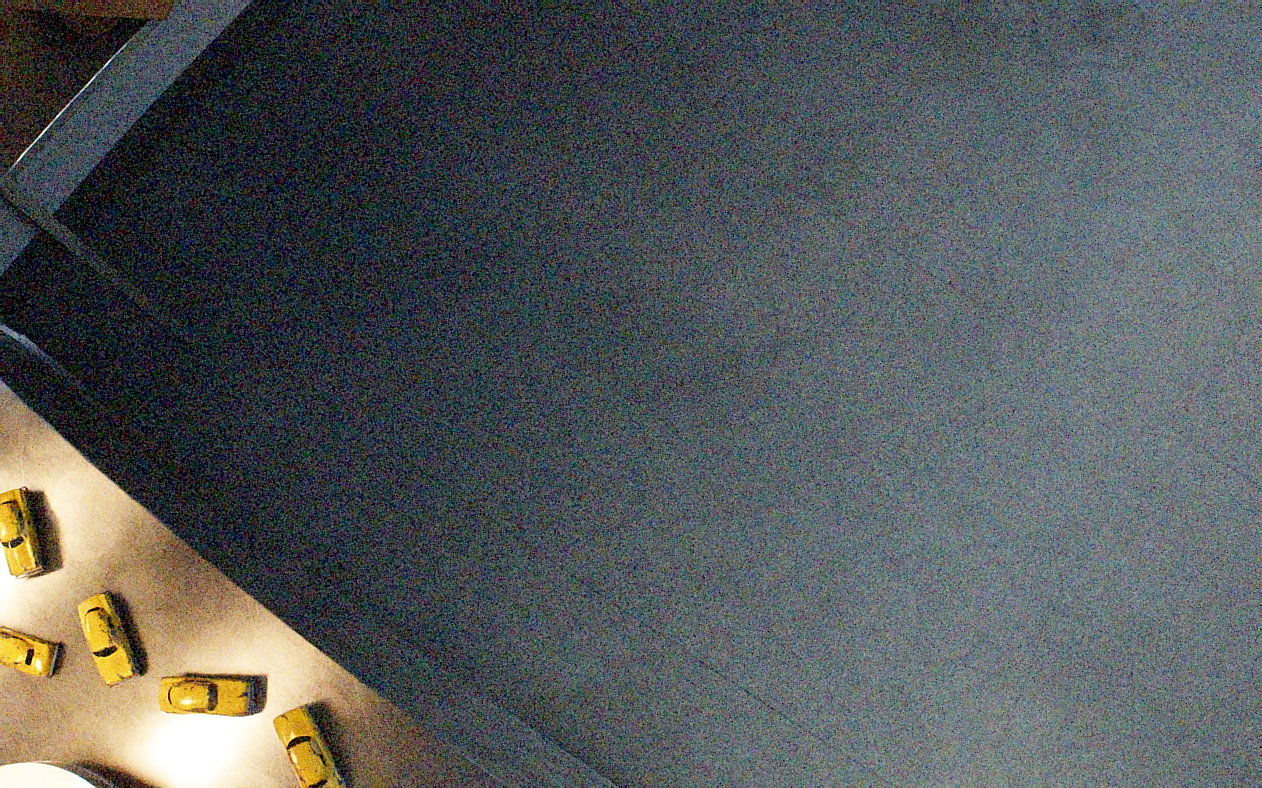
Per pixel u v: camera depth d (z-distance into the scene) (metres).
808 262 2.093
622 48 2.243
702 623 1.881
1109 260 2.102
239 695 0.957
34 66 1.403
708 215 2.123
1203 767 1.793
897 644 1.870
